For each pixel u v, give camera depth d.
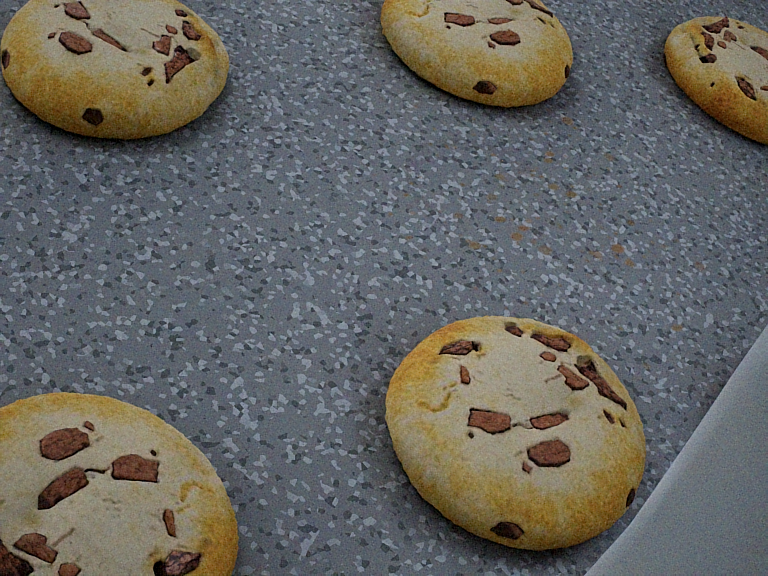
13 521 0.310
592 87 0.545
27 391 0.362
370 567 0.353
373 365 0.404
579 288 0.454
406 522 0.367
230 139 0.459
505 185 0.483
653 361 0.439
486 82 0.503
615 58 0.567
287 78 0.492
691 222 0.499
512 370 0.389
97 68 0.437
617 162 0.512
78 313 0.387
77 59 0.438
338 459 0.376
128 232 0.415
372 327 0.415
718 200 0.514
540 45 0.520
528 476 0.364
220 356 0.391
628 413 0.393
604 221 0.484
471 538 0.369
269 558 0.346
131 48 0.451
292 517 0.358
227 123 0.465
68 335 0.380
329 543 0.355
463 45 0.506
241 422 0.376
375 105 0.495
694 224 0.499
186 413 0.373
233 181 0.445
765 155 0.548
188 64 0.453
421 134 0.490
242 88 0.481
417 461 0.367
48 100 0.430
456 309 0.431
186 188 0.436
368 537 0.360
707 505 0.164
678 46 0.565
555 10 0.581
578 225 0.478
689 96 0.559
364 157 0.472
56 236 0.406
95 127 0.434
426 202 0.464
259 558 0.346
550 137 0.511
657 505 0.174
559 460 0.368
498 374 0.386
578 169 0.502
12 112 0.440
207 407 0.376
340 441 0.381
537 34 0.524
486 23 0.519
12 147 0.428
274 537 0.351
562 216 0.479
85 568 0.306
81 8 0.456
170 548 0.318
